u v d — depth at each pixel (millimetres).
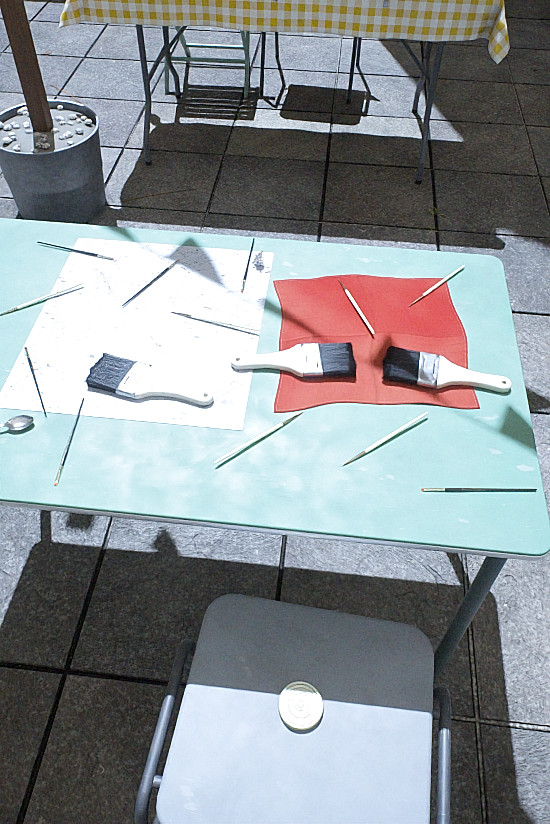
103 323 1245
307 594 1683
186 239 1419
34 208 2609
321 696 1083
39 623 1627
